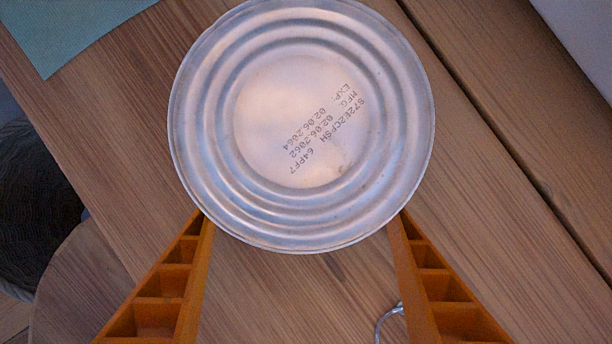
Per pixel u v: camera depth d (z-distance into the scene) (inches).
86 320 20.49
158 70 9.96
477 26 9.88
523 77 9.78
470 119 9.74
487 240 9.55
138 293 5.75
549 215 9.58
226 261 9.63
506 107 9.74
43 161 33.13
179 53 9.98
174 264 6.18
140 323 5.79
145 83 9.95
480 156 9.68
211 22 10.02
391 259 9.57
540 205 9.59
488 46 9.84
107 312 20.50
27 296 27.38
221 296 9.57
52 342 20.45
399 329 9.46
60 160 9.86
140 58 9.99
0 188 30.58
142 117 9.89
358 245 9.60
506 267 9.50
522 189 9.61
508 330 9.41
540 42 9.83
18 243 31.52
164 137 9.85
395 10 9.96
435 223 9.60
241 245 9.65
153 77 9.96
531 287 9.46
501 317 9.43
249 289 9.58
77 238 20.77
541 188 9.69
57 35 10.01
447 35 9.88
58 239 35.57
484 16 9.89
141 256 9.67
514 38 9.85
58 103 9.95
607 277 9.54
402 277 6.79
